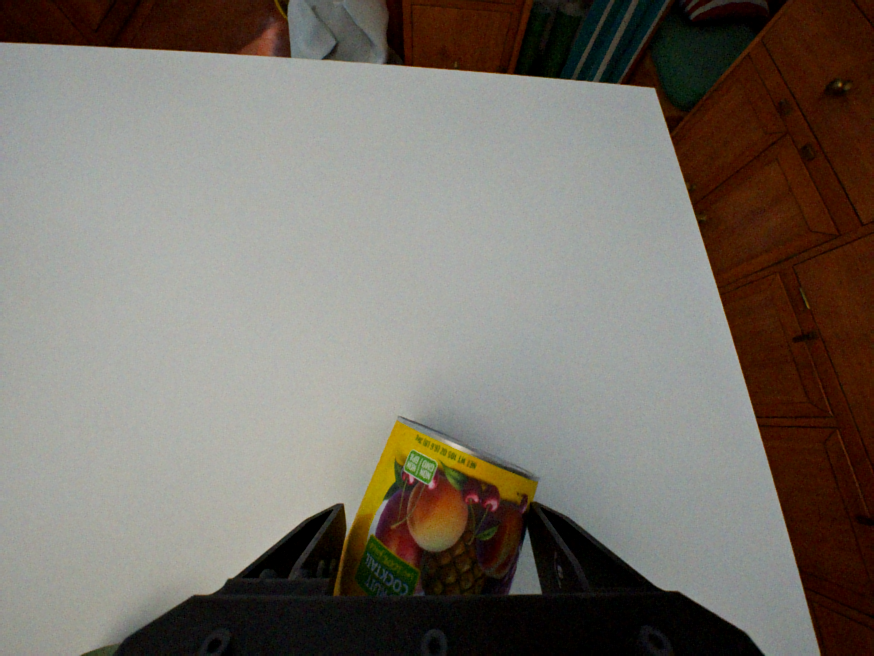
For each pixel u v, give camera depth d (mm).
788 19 654
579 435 188
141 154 240
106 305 198
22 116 247
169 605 150
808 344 608
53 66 268
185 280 207
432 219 234
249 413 181
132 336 193
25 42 1376
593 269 228
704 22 1035
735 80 773
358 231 227
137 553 156
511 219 239
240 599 56
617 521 173
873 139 521
